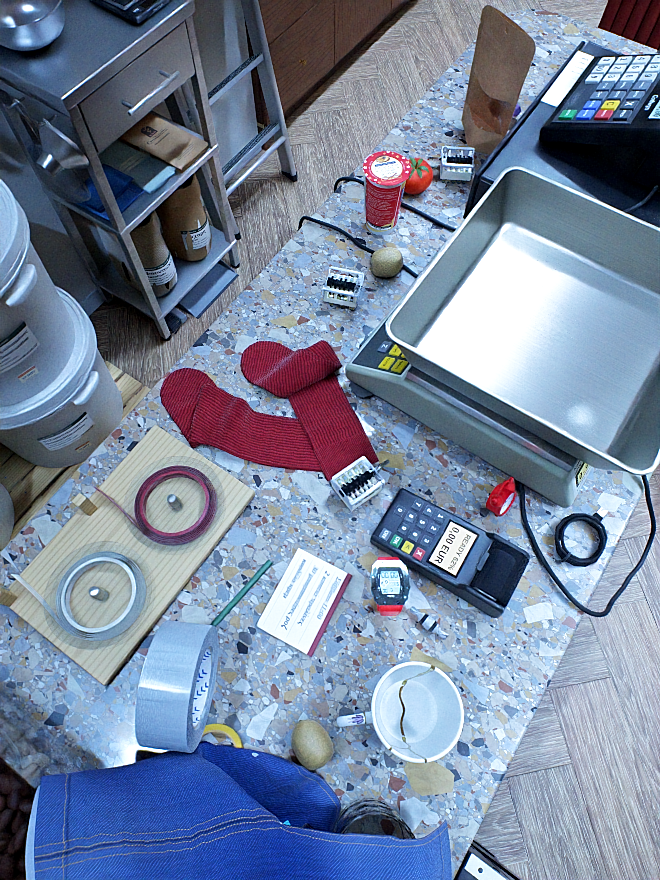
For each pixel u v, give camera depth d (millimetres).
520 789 1459
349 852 520
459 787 638
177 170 1646
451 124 1071
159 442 793
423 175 963
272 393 821
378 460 794
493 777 642
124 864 482
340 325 888
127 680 683
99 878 472
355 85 2557
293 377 817
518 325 758
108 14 1323
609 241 773
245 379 849
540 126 923
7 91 1318
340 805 617
